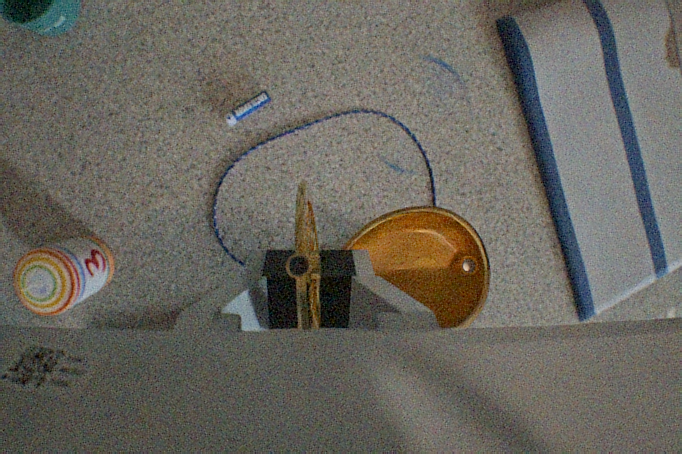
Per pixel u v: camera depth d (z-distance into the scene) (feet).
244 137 1.105
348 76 1.123
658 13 1.194
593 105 1.219
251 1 1.061
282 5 1.074
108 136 1.054
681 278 1.381
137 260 1.106
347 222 1.176
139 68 1.043
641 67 1.228
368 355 0.213
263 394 0.186
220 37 1.062
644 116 1.252
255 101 1.064
